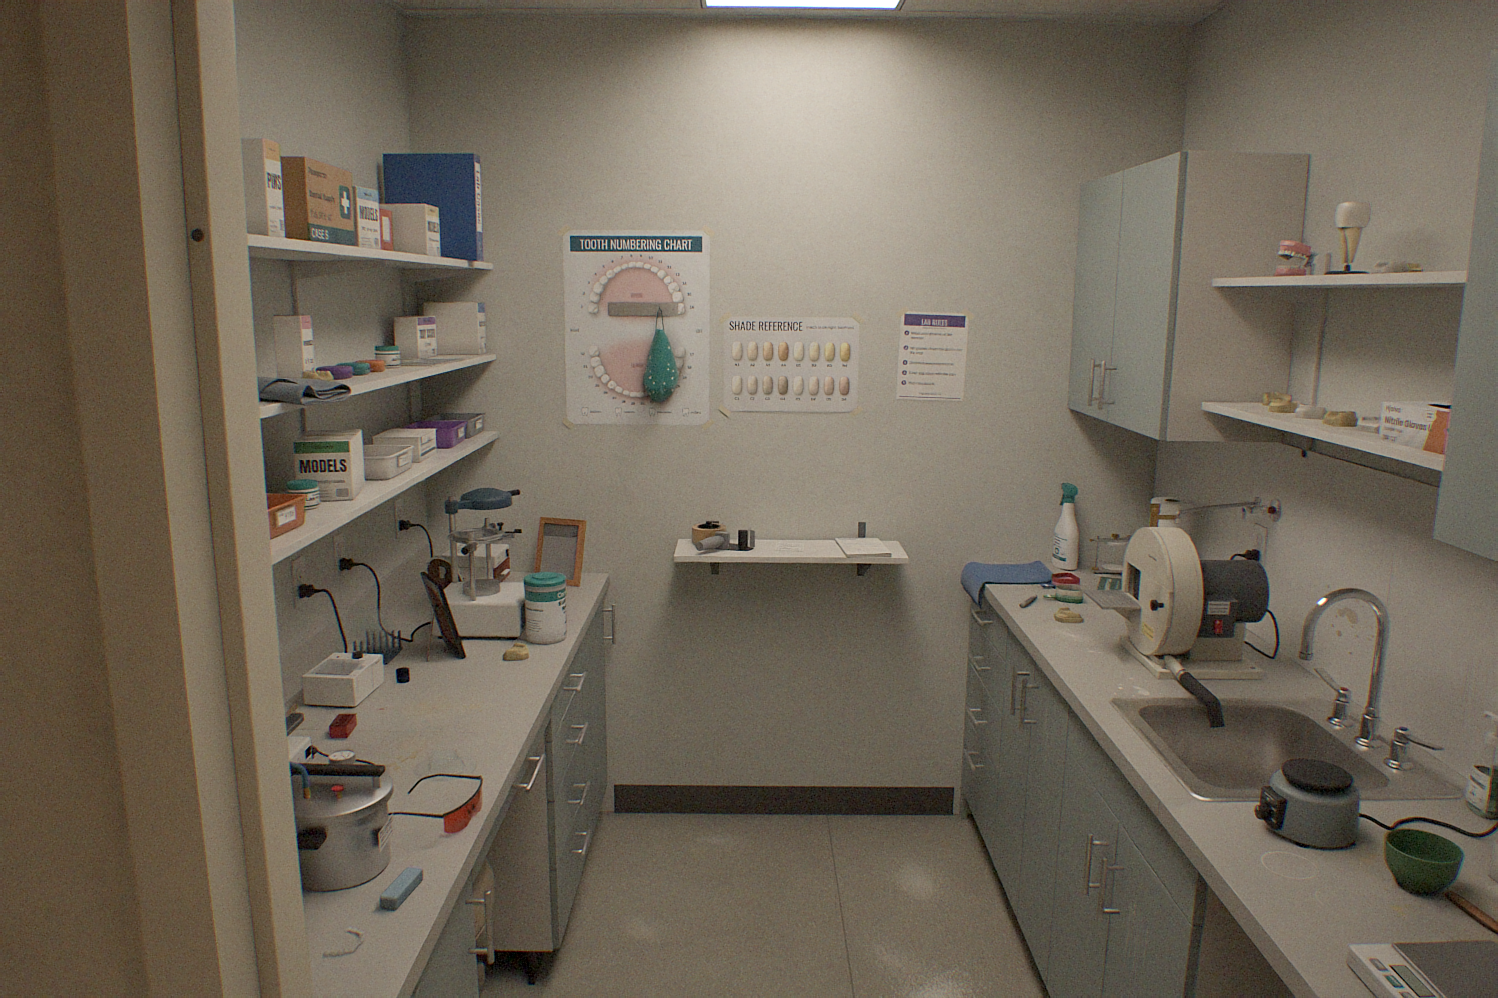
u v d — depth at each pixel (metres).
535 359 3.328
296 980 0.777
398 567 3.112
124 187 0.595
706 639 3.504
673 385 3.280
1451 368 1.946
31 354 0.625
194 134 0.636
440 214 2.937
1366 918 1.442
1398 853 1.498
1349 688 2.261
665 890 3.139
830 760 3.586
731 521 3.427
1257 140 2.717
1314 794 1.638
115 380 0.616
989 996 2.658
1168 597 2.322
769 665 3.521
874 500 3.413
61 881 0.693
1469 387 1.445
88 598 0.655
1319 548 2.393
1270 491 2.628
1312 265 2.322
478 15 3.109
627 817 3.582
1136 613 2.515
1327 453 2.383
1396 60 2.107
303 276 2.385
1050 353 3.321
